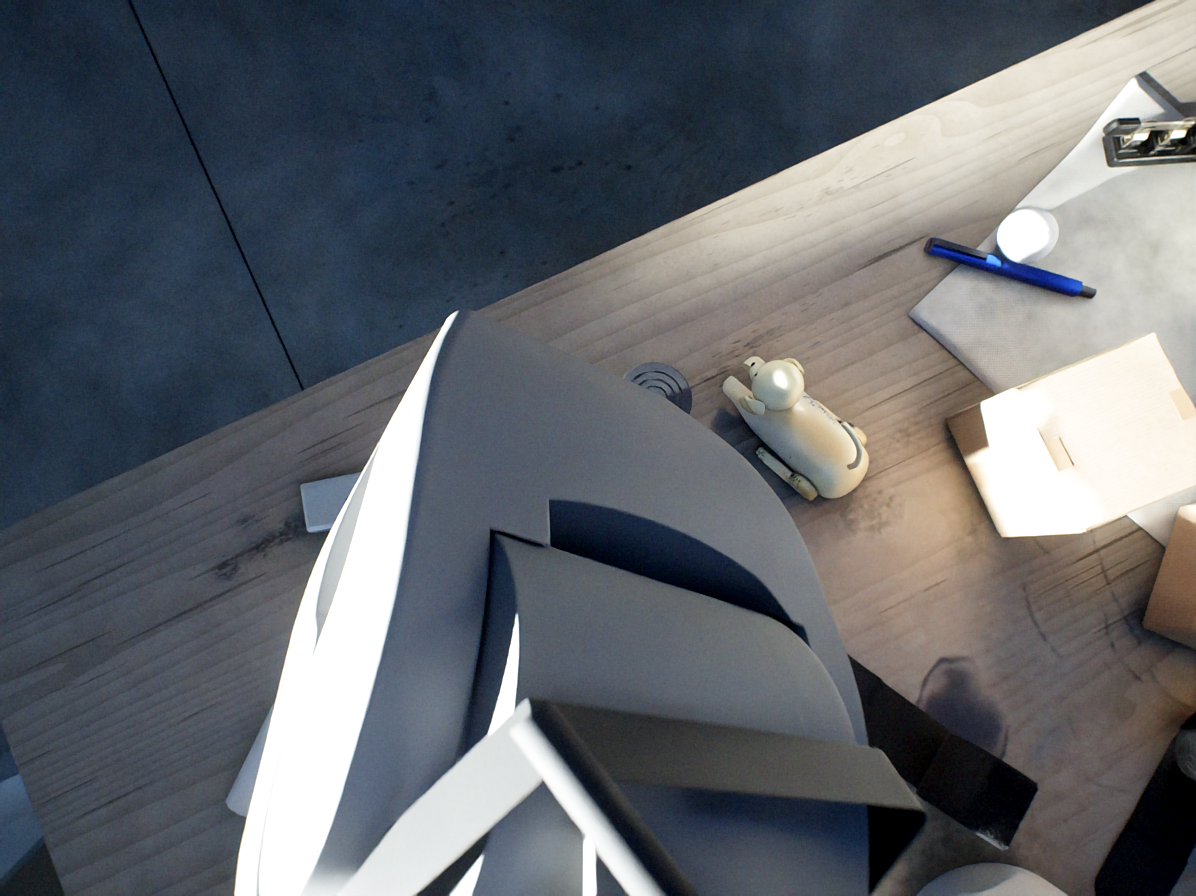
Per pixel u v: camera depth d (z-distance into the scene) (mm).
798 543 143
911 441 586
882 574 572
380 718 81
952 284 604
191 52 1555
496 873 74
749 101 1561
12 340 1463
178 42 1557
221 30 1563
